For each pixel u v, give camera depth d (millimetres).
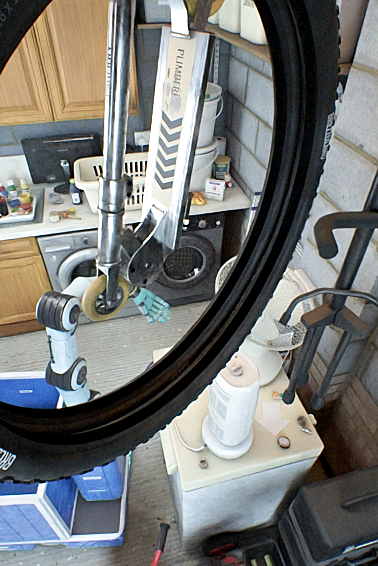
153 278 725
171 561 1765
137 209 2419
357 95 1211
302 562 1446
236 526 1700
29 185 2662
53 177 2529
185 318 2940
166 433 1362
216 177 2722
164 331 2839
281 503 1637
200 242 2608
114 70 477
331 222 481
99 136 2576
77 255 2406
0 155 2500
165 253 2590
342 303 626
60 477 417
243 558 1629
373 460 1619
